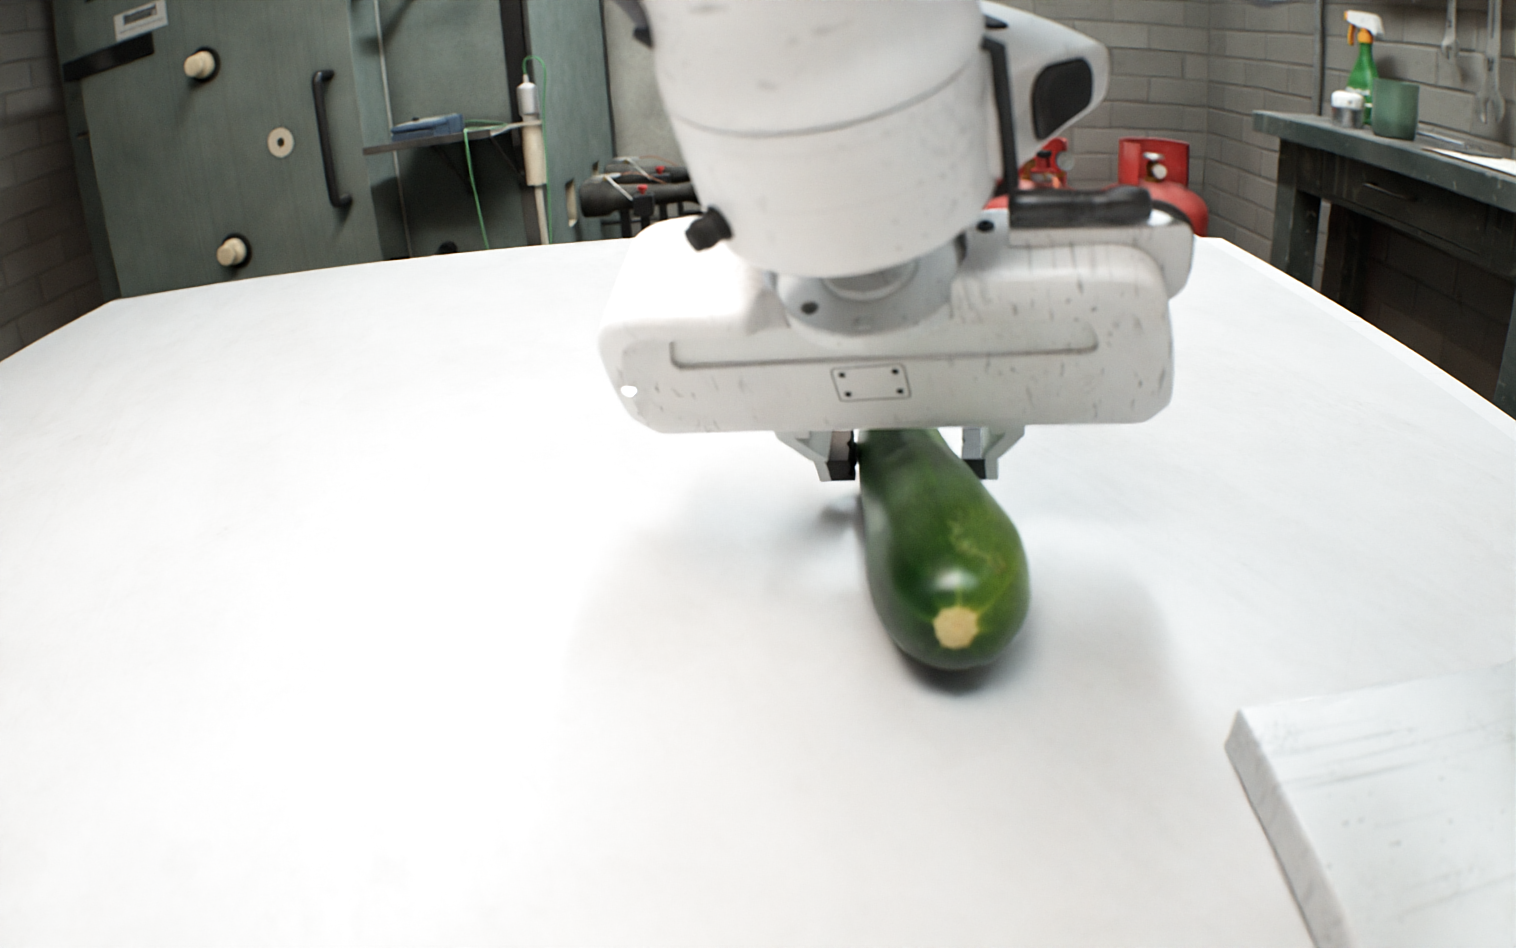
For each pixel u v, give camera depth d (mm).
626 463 425
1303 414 428
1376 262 1508
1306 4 1592
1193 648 271
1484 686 206
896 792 230
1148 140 2155
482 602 324
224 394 566
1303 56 1654
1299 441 399
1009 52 222
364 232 1417
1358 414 423
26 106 1532
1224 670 258
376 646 301
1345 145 1186
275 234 1416
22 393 632
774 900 200
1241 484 366
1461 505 328
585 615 314
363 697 275
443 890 203
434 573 344
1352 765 193
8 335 1547
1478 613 260
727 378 311
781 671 281
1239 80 1977
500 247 1568
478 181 1514
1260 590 294
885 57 183
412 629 310
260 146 1346
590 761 247
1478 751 185
